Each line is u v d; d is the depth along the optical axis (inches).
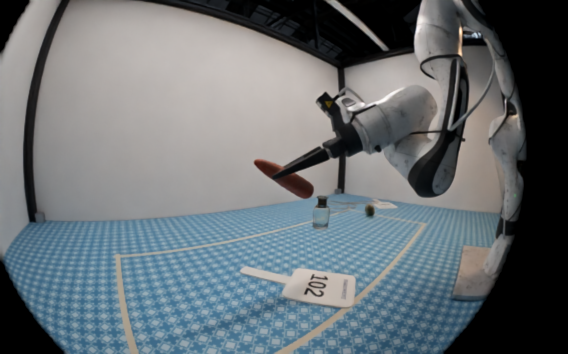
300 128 51.05
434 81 37.27
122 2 26.59
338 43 187.39
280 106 47.27
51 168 22.63
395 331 8.47
